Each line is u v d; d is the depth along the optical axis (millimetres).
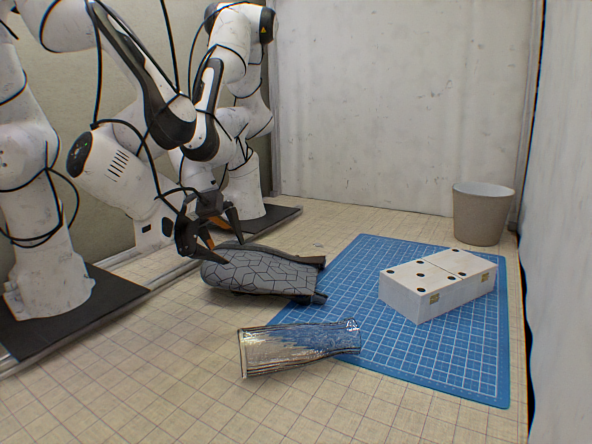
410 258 978
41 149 598
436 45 1177
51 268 655
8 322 633
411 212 1385
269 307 764
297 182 1637
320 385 543
